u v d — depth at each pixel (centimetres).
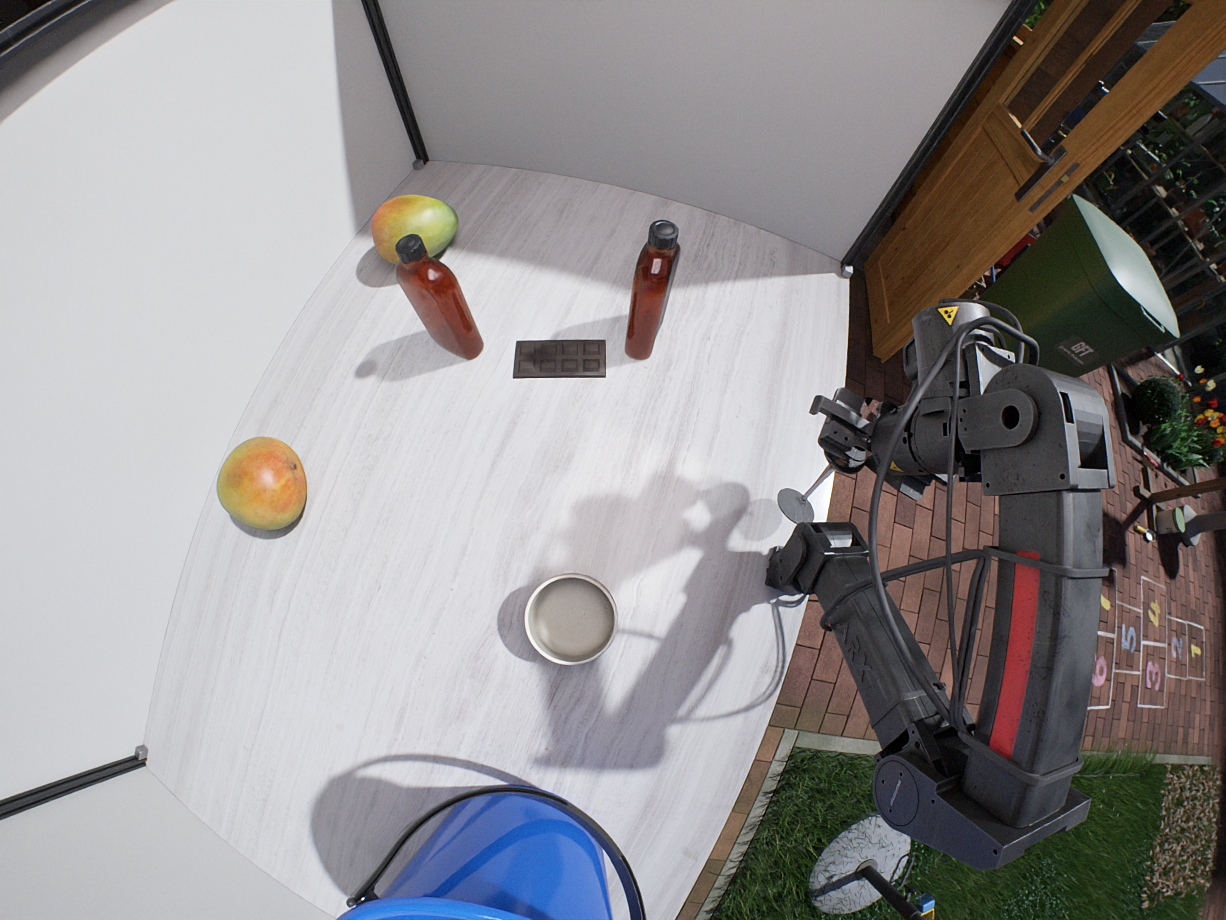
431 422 55.1
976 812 11.9
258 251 46.6
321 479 52.3
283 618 46.1
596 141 61.2
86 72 13.8
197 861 27.1
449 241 60.4
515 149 67.0
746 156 54.6
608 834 35.4
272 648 44.6
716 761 42.6
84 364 25.5
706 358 58.8
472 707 44.3
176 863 24.8
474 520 51.3
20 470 19.9
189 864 25.9
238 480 40.3
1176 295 195.9
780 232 66.7
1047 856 76.7
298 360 58.1
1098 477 11.8
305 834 35.9
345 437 54.2
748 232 67.3
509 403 56.1
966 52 24.4
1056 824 9.1
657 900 35.7
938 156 132.5
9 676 17.9
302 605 46.9
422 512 51.4
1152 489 132.8
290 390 56.4
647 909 35.2
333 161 52.0
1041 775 10.0
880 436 29.5
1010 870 78.5
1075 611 11.3
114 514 33.1
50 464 23.3
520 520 51.5
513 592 48.9
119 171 21.5
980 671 112.2
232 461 41.1
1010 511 15.5
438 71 51.3
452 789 40.6
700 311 61.3
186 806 34.0
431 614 47.6
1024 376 14.4
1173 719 91.1
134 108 19.6
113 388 30.1
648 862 37.9
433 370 57.5
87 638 28.7
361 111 51.1
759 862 92.1
